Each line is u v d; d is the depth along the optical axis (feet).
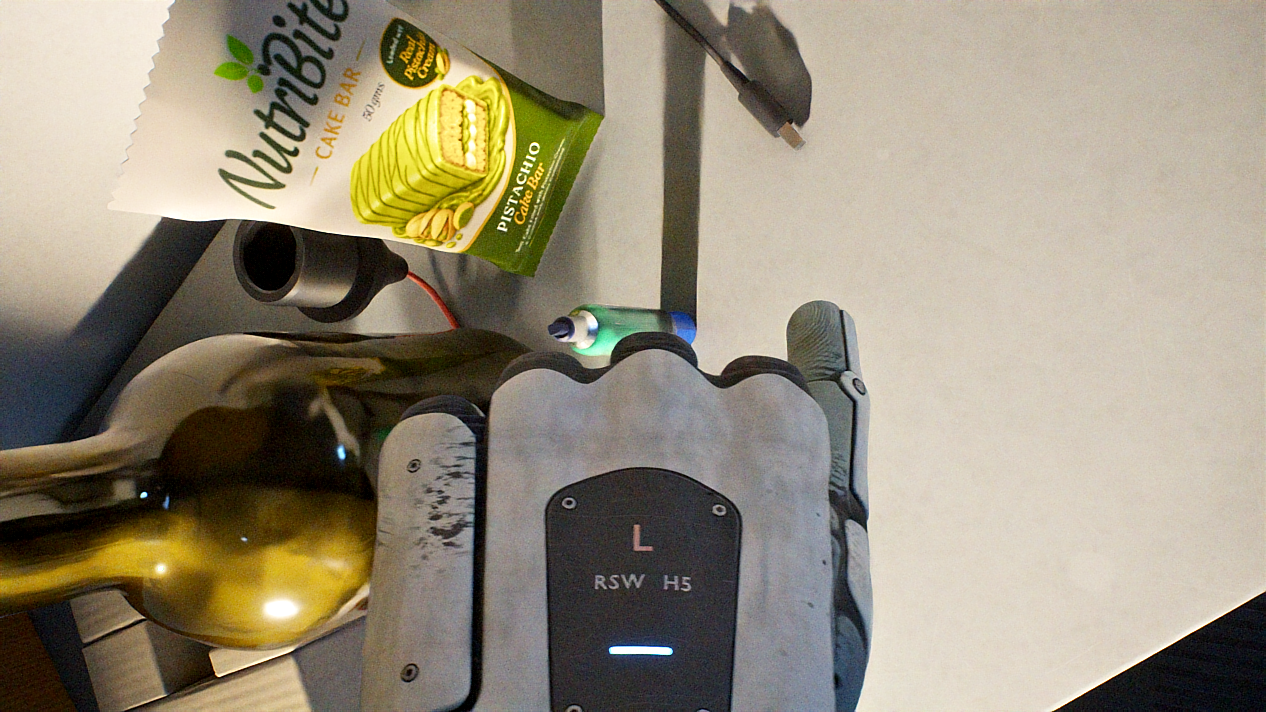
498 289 1.184
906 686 0.968
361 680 0.362
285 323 1.368
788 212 0.999
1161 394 0.845
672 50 1.052
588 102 1.107
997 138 0.897
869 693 0.987
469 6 1.181
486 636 0.343
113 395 1.571
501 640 0.341
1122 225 0.852
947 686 0.949
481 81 0.815
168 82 0.587
